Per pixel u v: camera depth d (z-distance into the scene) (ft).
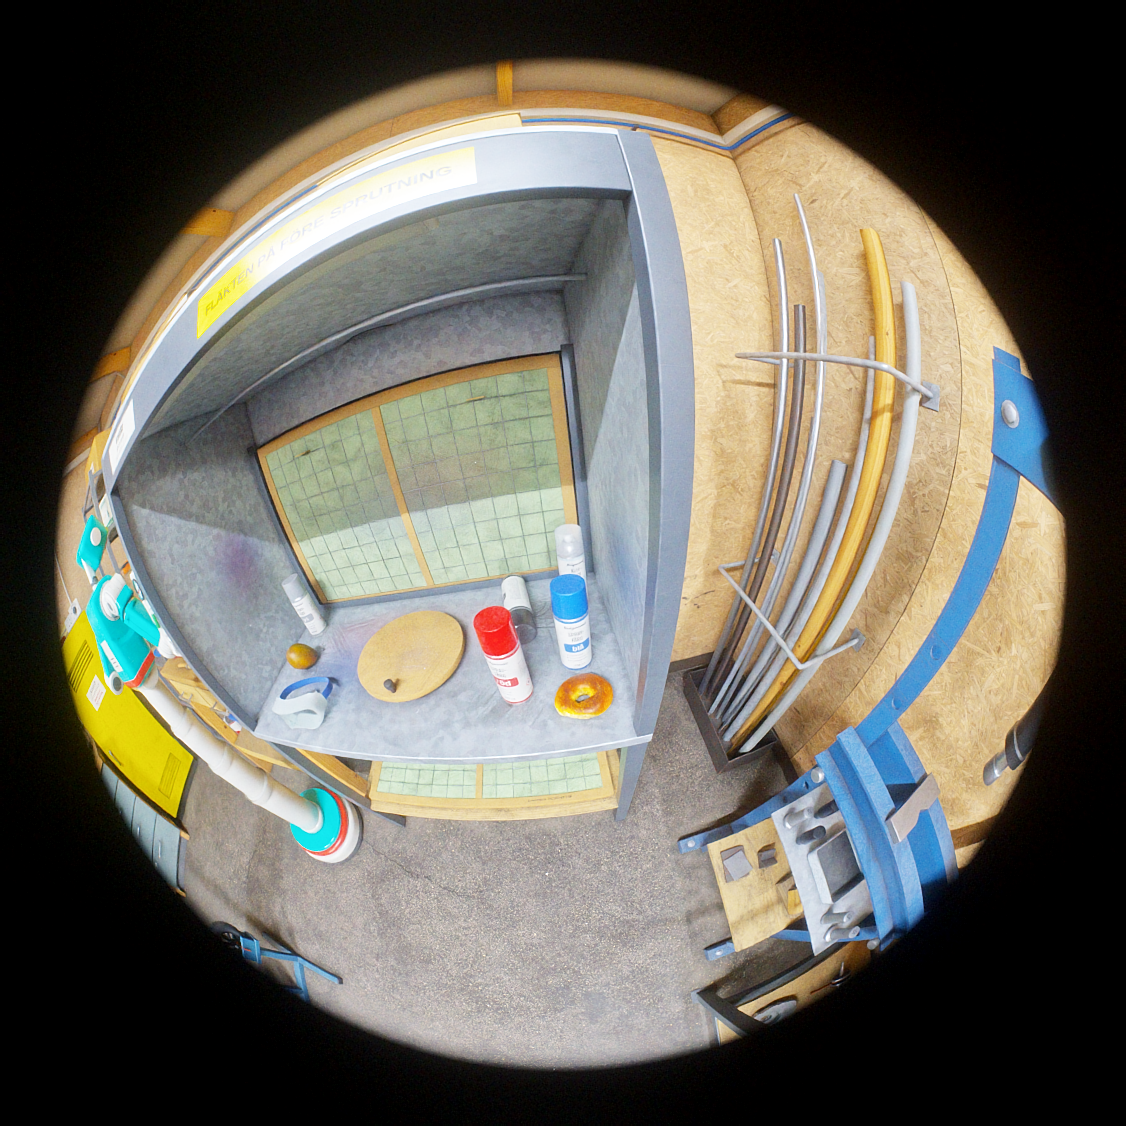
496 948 1.536
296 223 0.215
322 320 1.072
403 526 2.512
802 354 1.350
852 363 0.981
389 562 2.679
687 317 0.539
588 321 1.309
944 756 0.651
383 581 2.780
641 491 1.124
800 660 2.493
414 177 0.248
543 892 2.279
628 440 1.157
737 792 3.006
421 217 0.357
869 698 1.764
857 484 1.636
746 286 1.984
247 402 1.655
